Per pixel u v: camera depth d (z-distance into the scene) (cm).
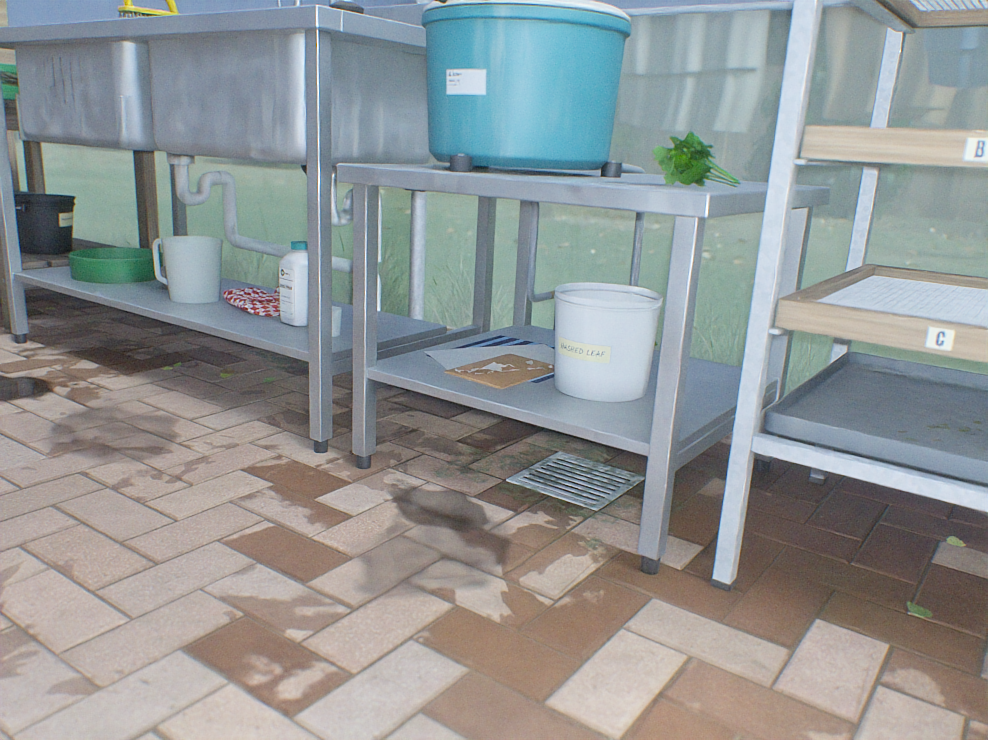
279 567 132.3
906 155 105.9
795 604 129.3
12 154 356.4
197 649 110.6
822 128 111.2
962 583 138.7
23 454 171.1
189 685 103.3
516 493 164.6
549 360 178.0
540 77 137.7
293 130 169.7
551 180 130.4
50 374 225.2
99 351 250.2
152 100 195.3
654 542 133.6
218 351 258.2
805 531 154.6
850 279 145.4
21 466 164.9
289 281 194.8
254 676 105.7
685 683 108.6
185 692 102.0
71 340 260.8
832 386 152.2
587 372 150.7
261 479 165.1
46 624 114.1
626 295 163.8
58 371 228.9
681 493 168.6
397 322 207.6
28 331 254.4
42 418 192.0
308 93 159.3
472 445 189.7
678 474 178.4
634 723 101.2
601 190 124.3
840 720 103.3
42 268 256.1
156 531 141.7
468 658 111.5
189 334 275.8
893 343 111.3
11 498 151.3
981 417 138.2
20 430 184.0
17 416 192.3
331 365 175.7
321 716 99.1
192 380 226.4
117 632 113.2
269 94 171.2
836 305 115.4
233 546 138.4
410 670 108.4
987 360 105.1
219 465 170.5
